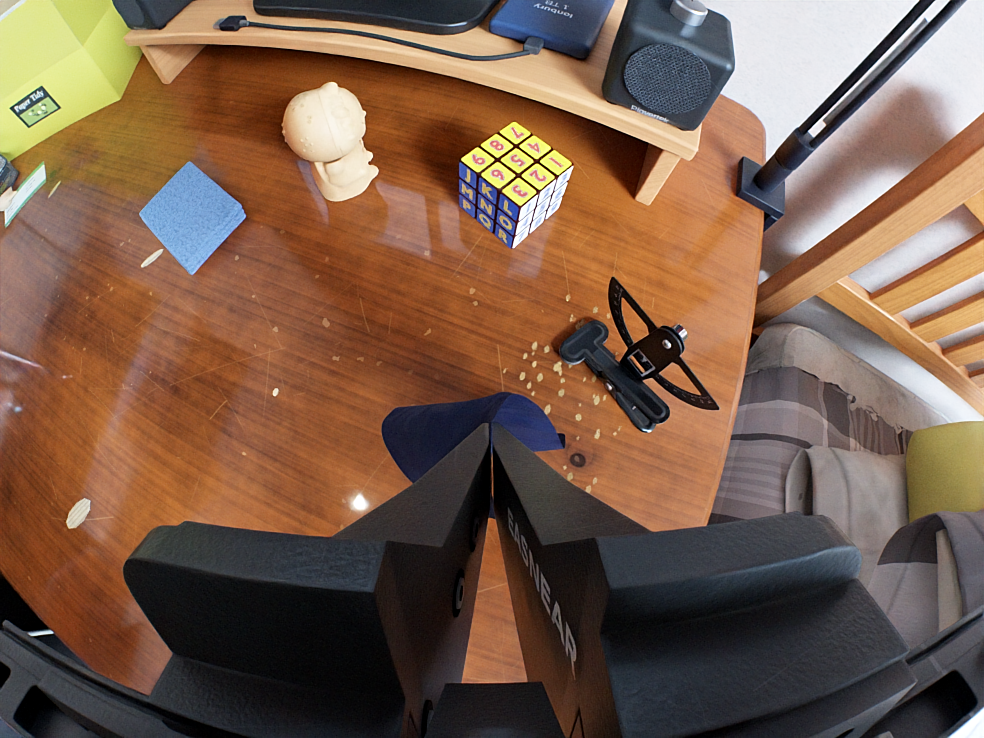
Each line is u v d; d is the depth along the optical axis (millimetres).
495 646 258
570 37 253
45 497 248
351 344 299
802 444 512
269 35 263
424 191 332
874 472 432
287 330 299
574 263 325
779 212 344
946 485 355
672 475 292
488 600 265
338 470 279
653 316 319
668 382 263
